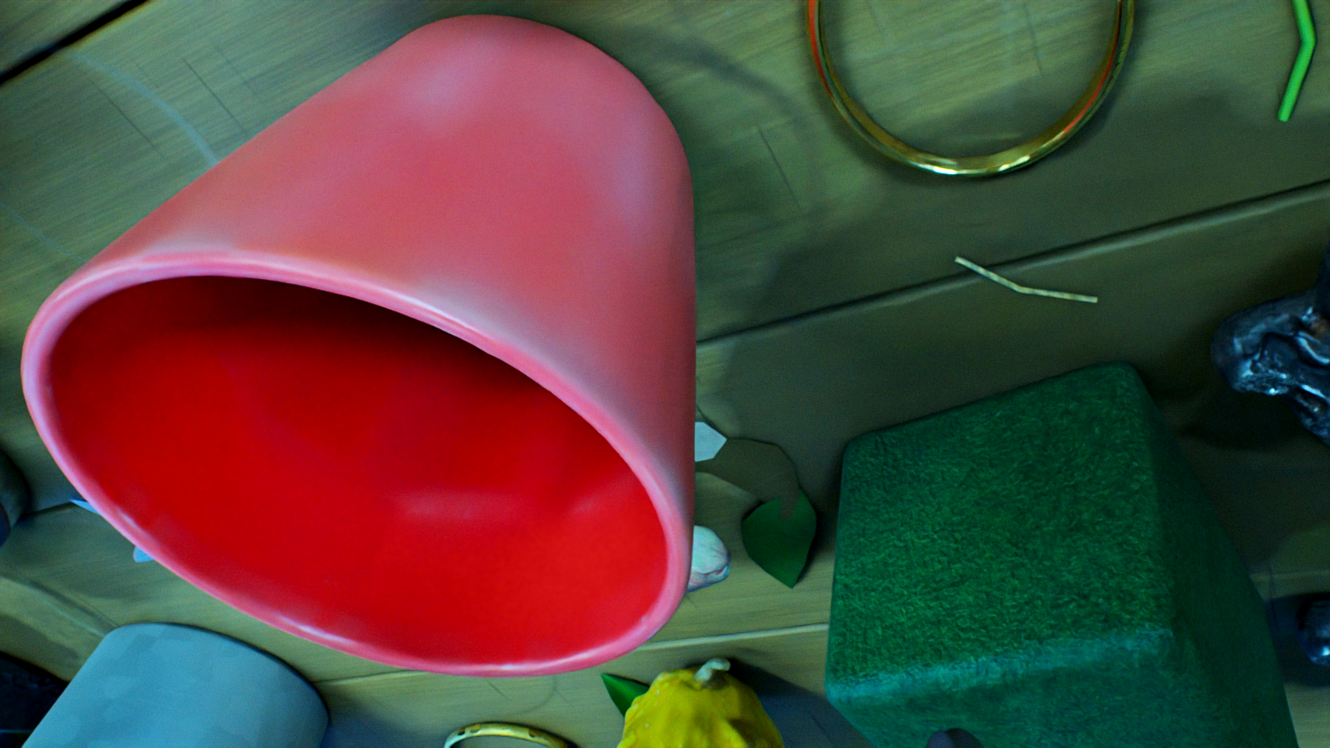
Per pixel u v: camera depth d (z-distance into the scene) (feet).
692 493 0.544
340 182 0.476
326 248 0.436
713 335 0.860
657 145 0.654
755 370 0.879
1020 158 0.668
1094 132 0.670
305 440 0.713
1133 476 0.707
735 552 1.071
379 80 0.579
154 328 0.597
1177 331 0.771
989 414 0.821
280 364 0.708
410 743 1.573
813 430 0.919
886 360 0.844
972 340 0.813
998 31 0.634
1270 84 0.627
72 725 1.305
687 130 0.723
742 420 0.926
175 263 0.439
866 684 0.726
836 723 1.291
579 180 0.551
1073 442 0.754
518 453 0.754
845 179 0.729
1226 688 0.679
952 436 0.829
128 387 0.594
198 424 0.651
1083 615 0.659
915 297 0.794
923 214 0.738
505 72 0.598
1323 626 0.905
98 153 0.835
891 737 0.754
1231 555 0.876
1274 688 0.841
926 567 0.758
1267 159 0.662
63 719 1.320
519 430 0.767
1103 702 0.671
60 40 0.767
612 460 0.703
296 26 0.719
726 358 0.875
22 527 1.305
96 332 0.536
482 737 1.510
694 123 0.718
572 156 0.562
